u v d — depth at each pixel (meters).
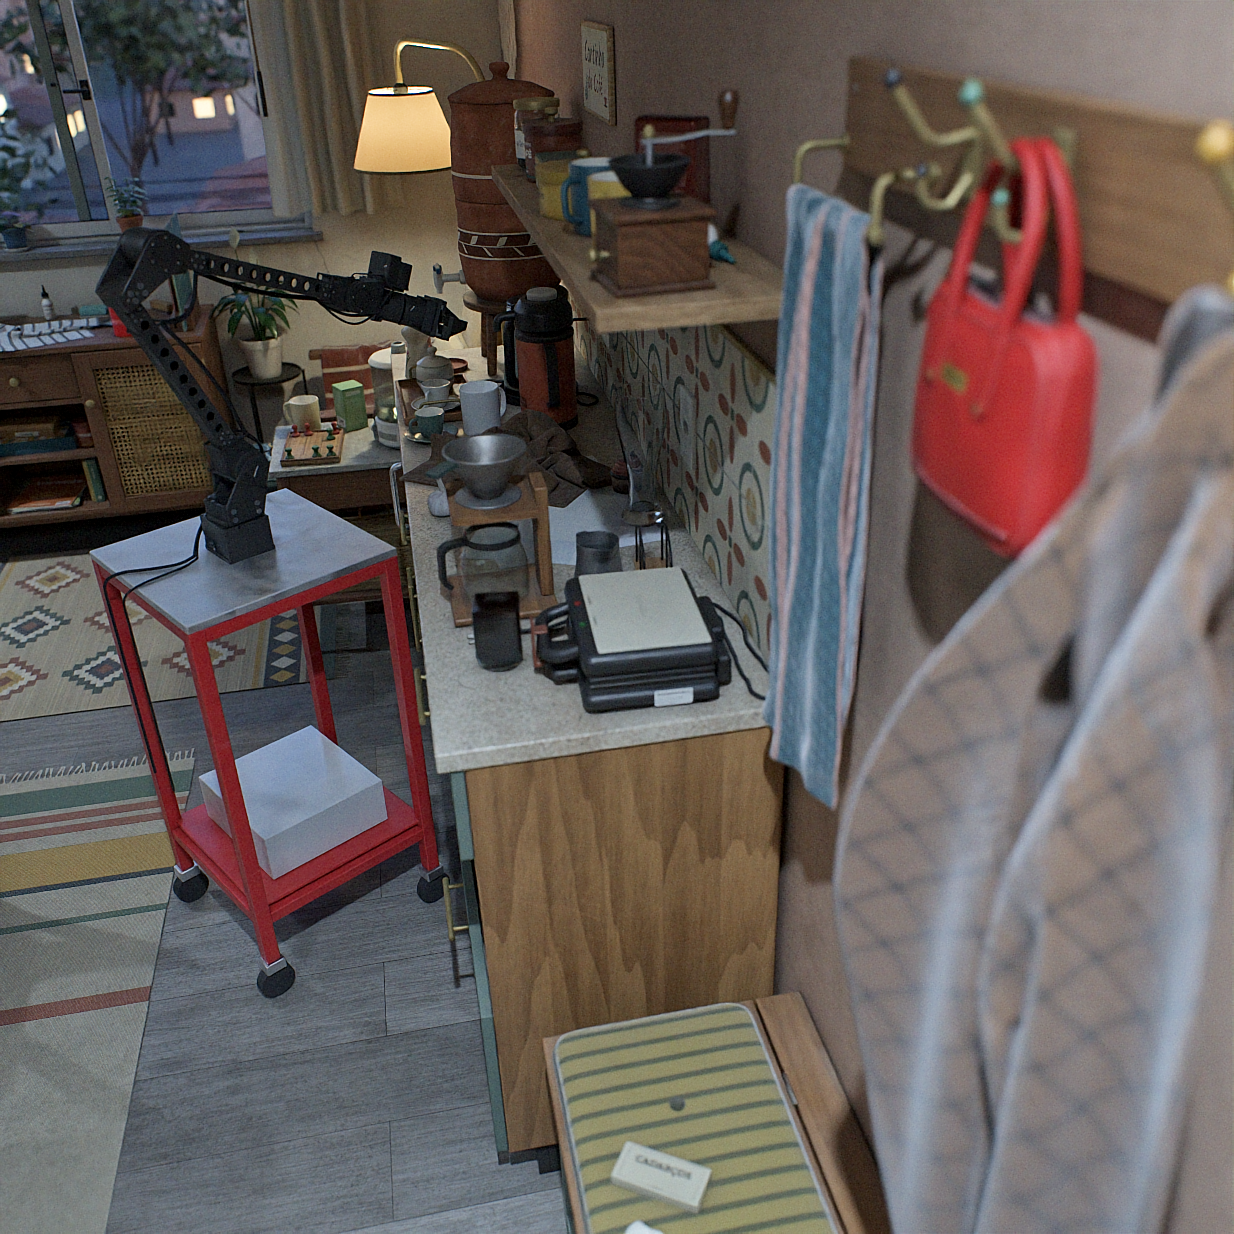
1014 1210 0.795
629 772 1.563
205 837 2.380
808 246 1.071
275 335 3.904
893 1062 0.948
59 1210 1.906
